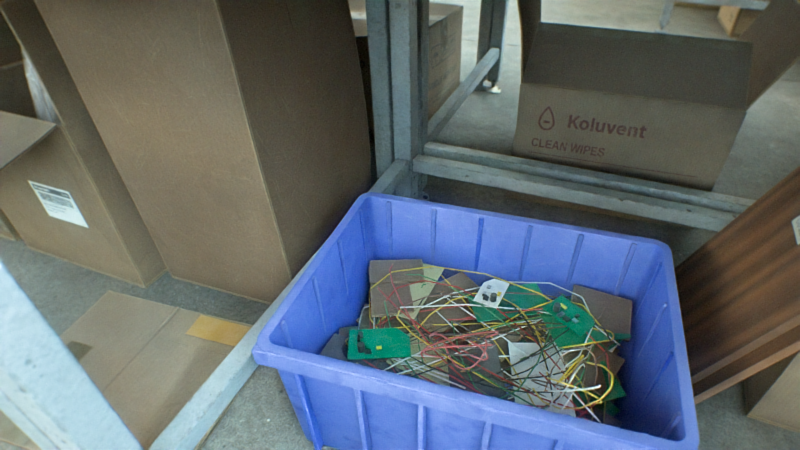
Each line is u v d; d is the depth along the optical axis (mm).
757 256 698
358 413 576
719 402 755
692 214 886
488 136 1444
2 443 694
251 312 893
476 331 676
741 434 713
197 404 573
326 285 683
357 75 882
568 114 1016
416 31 878
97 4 591
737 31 2252
